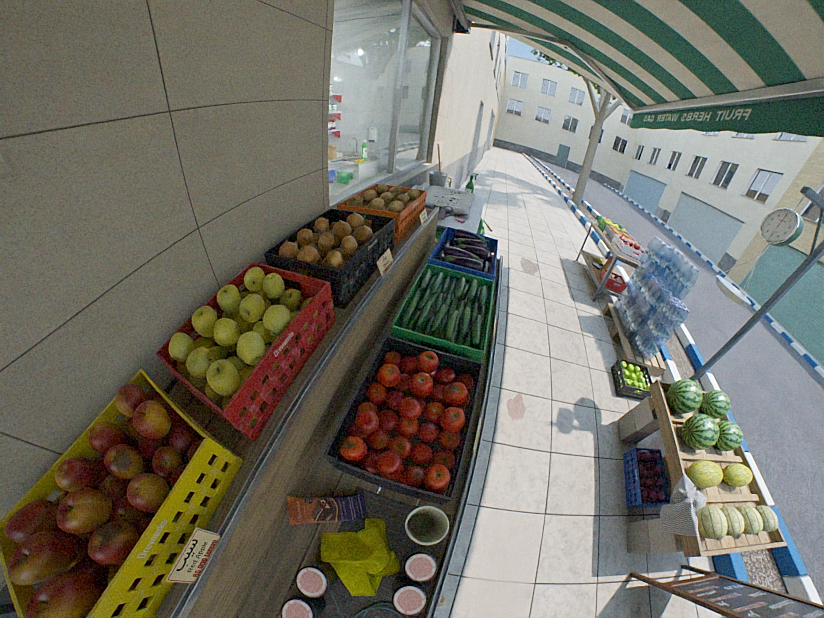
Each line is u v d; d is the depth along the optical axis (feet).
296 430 1.533
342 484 1.761
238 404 1.165
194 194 1.351
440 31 4.552
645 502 2.975
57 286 0.532
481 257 4.046
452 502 1.746
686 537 1.569
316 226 2.770
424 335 2.573
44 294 0.471
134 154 0.762
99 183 0.626
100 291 0.792
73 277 0.612
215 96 1.099
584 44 3.235
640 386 5.279
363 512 1.587
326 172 3.069
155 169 0.944
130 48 0.441
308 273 2.461
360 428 1.774
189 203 1.337
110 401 0.884
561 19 2.766
